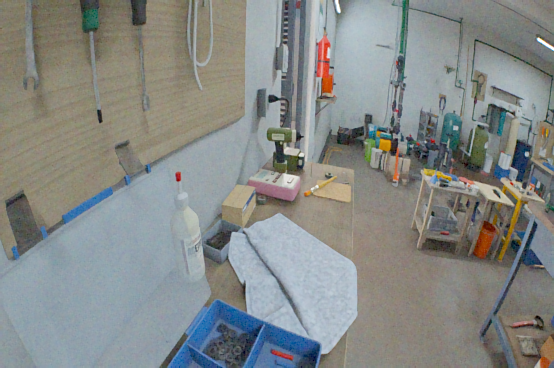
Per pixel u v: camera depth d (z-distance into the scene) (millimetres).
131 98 357
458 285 1597
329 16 3225
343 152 4392
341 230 713
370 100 4985
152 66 393
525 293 1354
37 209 197
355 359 1180
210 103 624
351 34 4653
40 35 163
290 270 545
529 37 2620
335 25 4369
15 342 144
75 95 242
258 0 843
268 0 940
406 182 3383
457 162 4567
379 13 4322
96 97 245
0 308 130
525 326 897
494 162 4374
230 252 582
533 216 848
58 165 229
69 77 226
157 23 379
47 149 208
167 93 451
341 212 802
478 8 2778
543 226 752
